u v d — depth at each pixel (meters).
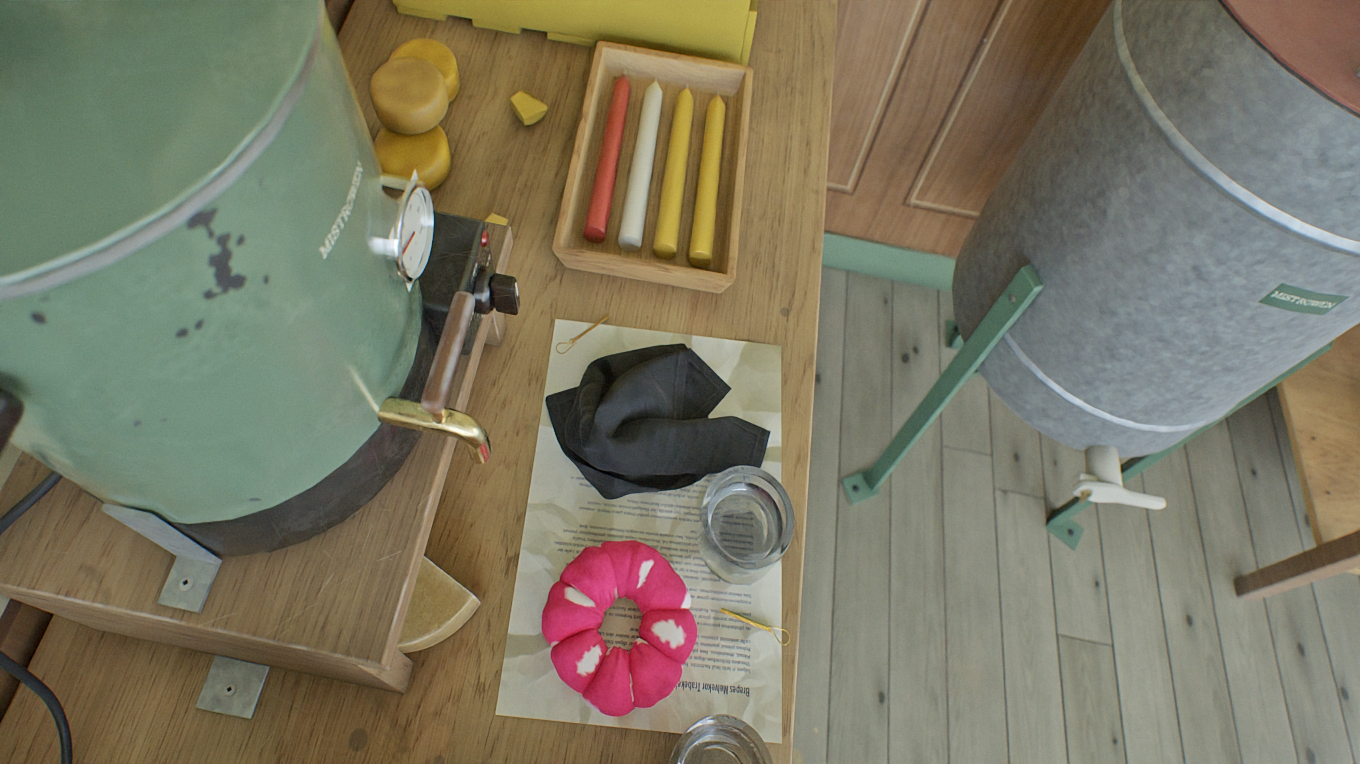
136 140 0.227
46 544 0.407
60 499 0.418
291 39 0.255
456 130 0.728
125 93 0.231
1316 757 1.309
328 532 0.423
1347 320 0.759
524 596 0.543
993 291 1.003
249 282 0.270
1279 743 1.314
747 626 0.547
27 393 0.255
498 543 0.558
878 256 1.620
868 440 1.502
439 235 0.451
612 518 0.573
